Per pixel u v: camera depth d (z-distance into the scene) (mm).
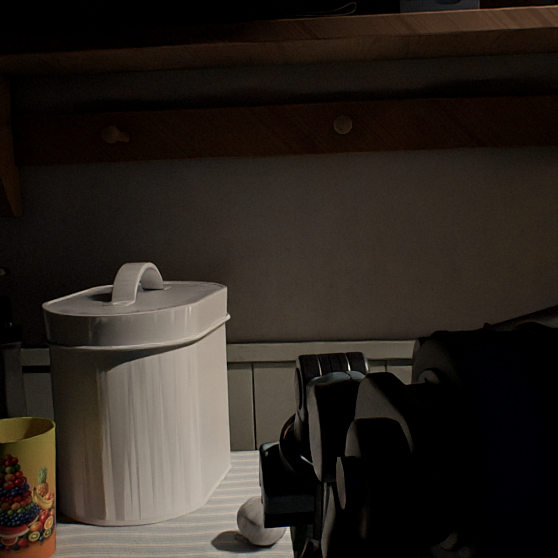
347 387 454
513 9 905
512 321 351
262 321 1164
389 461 157
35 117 1128
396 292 1146
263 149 1113
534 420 189
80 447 846
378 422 166
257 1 1108
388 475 156
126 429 832
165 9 1117
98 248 1166
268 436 1179
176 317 839
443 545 213
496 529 187
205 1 1112
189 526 840
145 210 1154
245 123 1110
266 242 1149
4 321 1049
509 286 1134
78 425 844
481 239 1128
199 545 795
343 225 1139
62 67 1057
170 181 1147
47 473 767
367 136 1101
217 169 1140
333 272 1148
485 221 1125
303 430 575
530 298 1134
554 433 191
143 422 835
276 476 617
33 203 1164
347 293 1150
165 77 1129
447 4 970
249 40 928
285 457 596
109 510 844
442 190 1124
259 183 1139
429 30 913
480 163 1115
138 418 833
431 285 1141
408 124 1096
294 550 685
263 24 924
